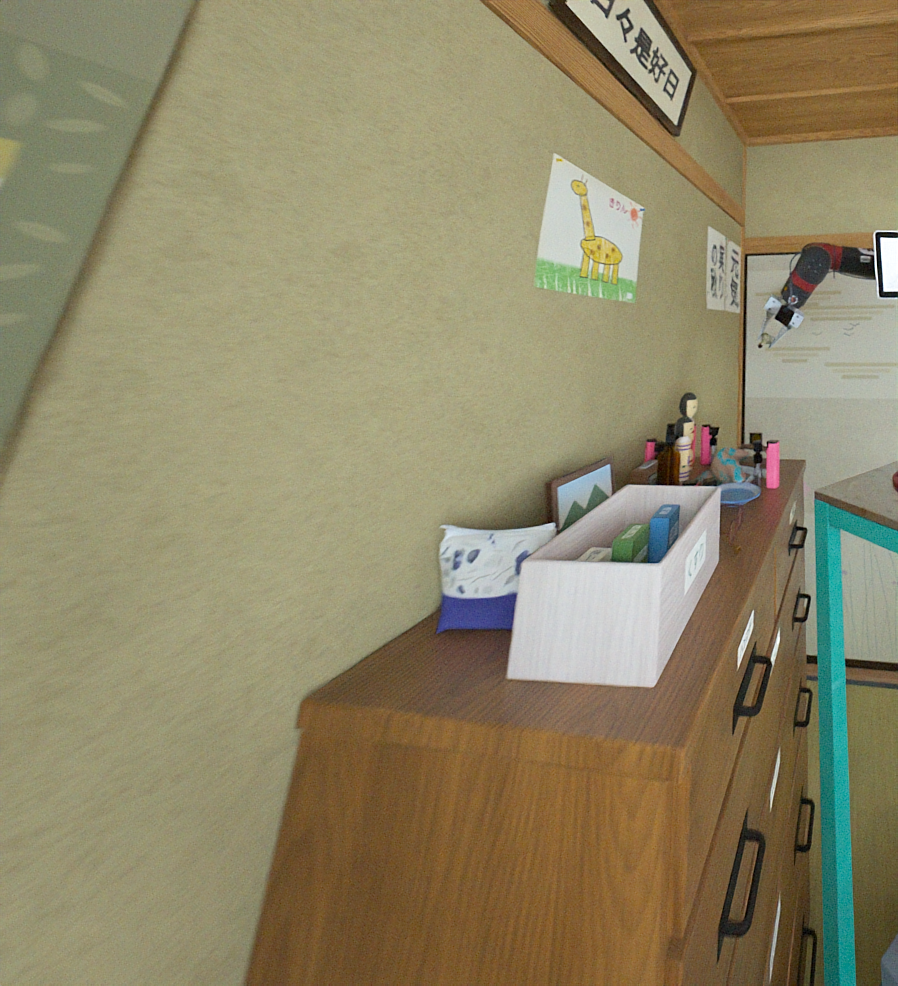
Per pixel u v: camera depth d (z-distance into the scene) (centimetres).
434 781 41.8
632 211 117.6
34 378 31.6
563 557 56.5
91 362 34.0
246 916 40.7
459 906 39.0
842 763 78.9
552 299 85.3
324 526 47.9
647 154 128.0
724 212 200.8
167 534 37.2
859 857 115.5
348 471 50.4
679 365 143.0
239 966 40.1
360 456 51.7
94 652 33.5
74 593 32.7
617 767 39.3
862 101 205.0
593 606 48.2
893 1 142.7
